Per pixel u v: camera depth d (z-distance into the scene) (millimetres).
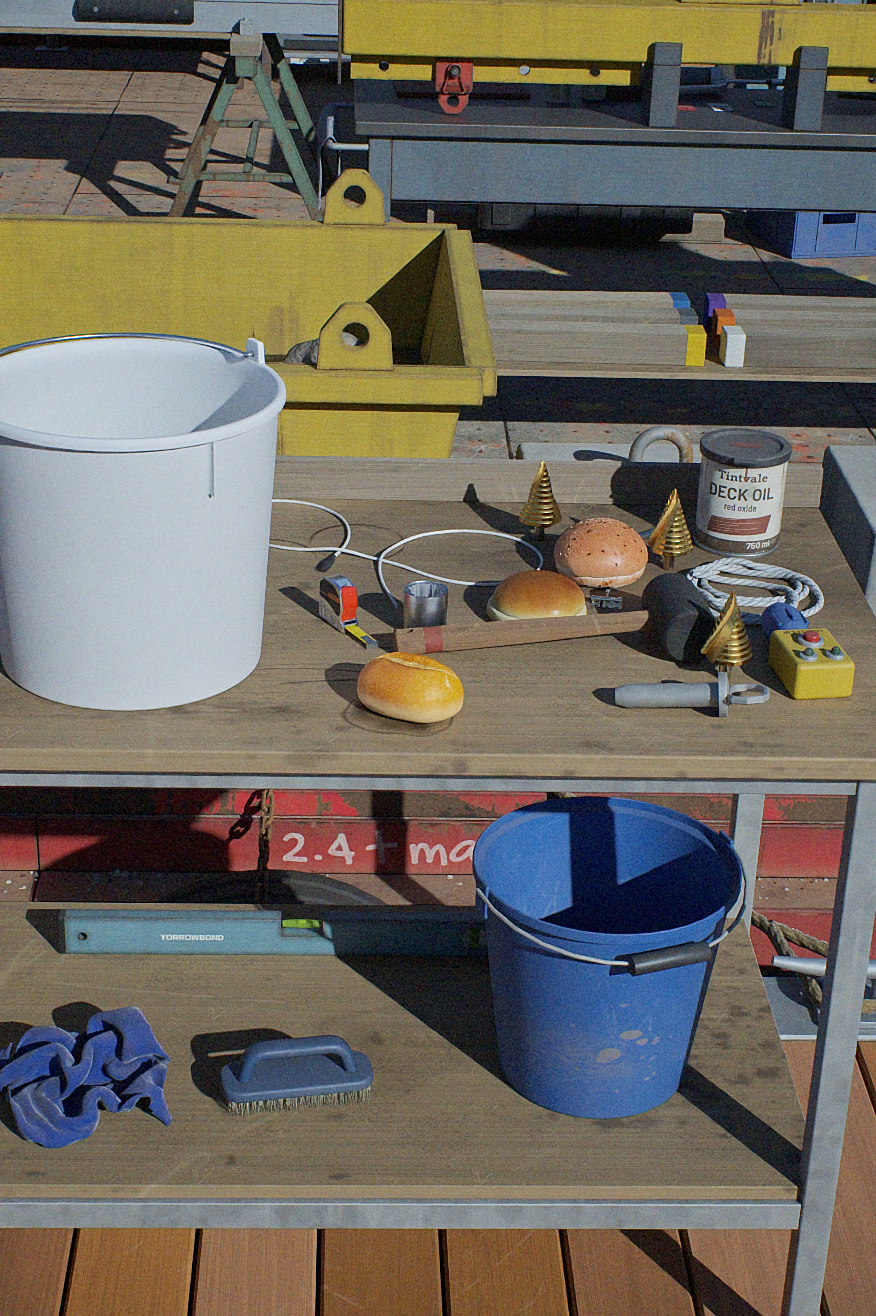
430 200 4667
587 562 2358
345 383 3358
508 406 5393
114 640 2036
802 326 5007
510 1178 2316
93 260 4171
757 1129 2406
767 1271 2570
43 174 7455
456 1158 2343
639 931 2553
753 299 5138
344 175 4135
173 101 8645
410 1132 2381
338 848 3524
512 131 4586
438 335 3936
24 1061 2405
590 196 4674
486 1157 2346
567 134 4593
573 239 6890
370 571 2402
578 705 2119
